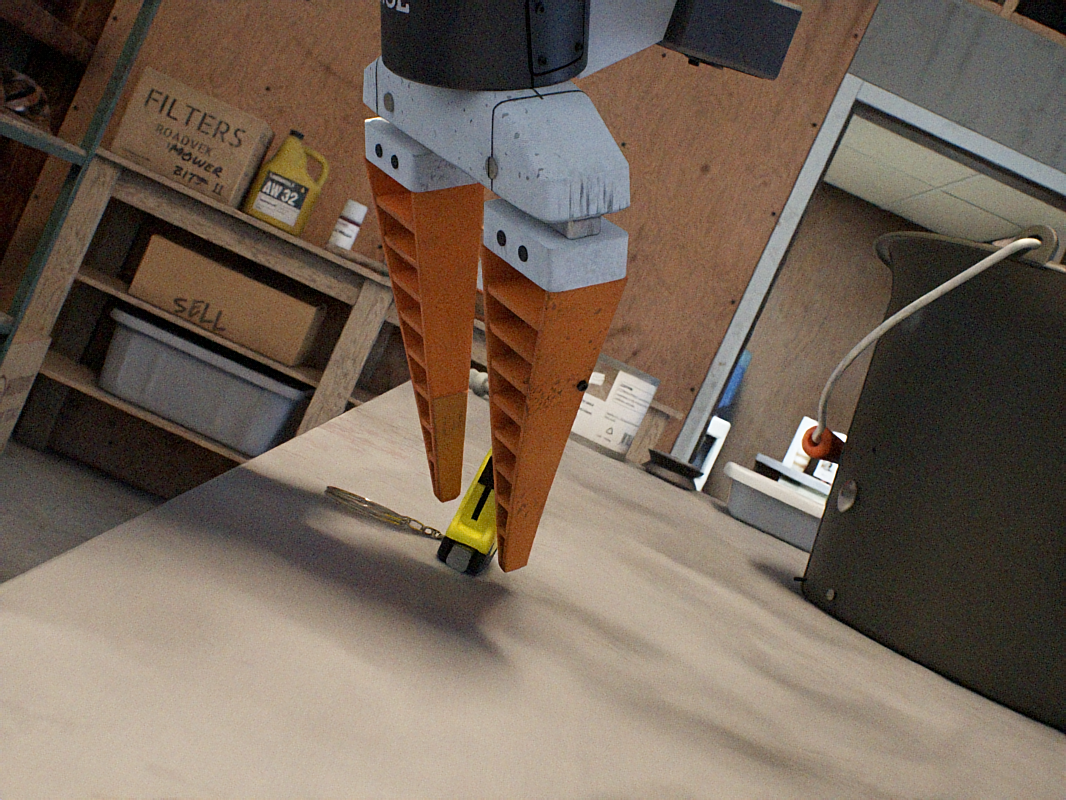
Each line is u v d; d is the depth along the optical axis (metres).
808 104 4.272
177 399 3.890
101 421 4.302
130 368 3.883
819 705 0.501
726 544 1.045
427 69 0.366
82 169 3.005
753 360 7.637
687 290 4.296
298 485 0.465
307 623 0.301
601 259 0.363
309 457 0.537
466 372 0.462
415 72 0.369
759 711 0.437
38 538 3.336
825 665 0.616
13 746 0.179
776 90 4.270
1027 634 0.781
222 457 4.310
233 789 0.197
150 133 3.841
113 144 3.838
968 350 0.807
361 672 0.283
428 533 0.481
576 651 0.401
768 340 7.633
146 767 0.191
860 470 0.865
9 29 4.112
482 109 0.366
